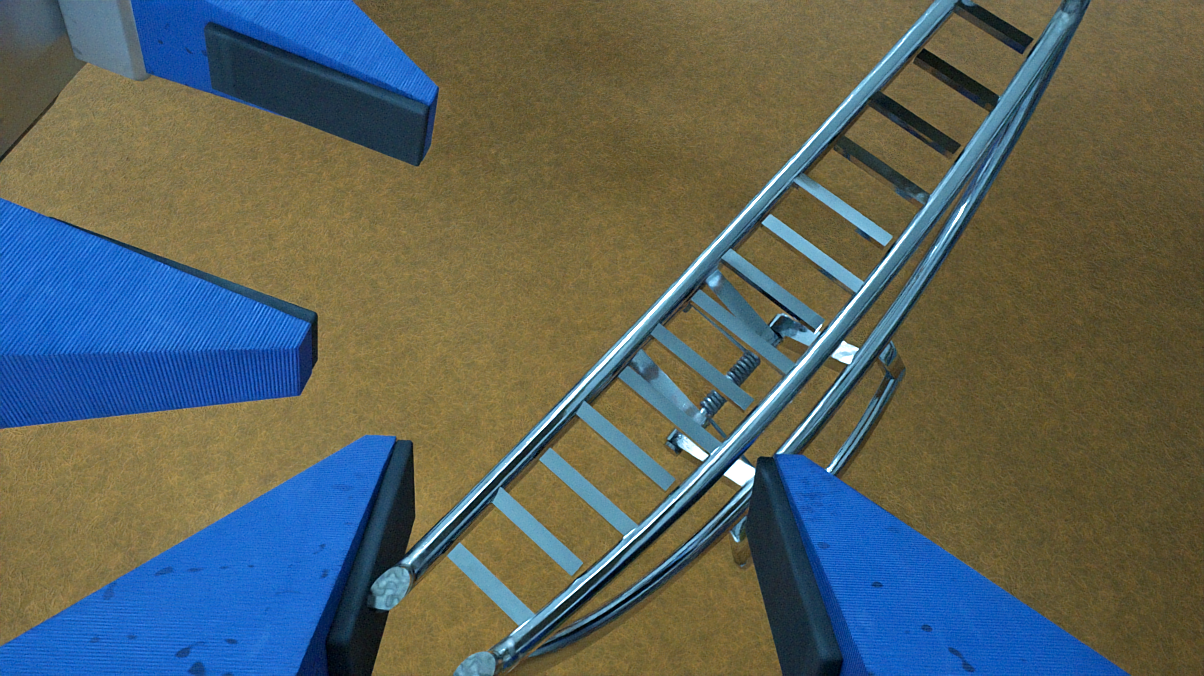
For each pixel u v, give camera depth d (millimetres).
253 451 241
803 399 252
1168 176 299
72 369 93
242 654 68
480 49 327
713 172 297
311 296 268
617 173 296
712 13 340
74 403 99
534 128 307
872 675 71
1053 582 226
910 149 304
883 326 126
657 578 107
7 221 95
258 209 286
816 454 243
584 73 322
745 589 224
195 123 306
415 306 267
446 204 288
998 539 231
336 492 91
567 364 257
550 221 285
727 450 100
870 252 280
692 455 128
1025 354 261
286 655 69
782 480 101
